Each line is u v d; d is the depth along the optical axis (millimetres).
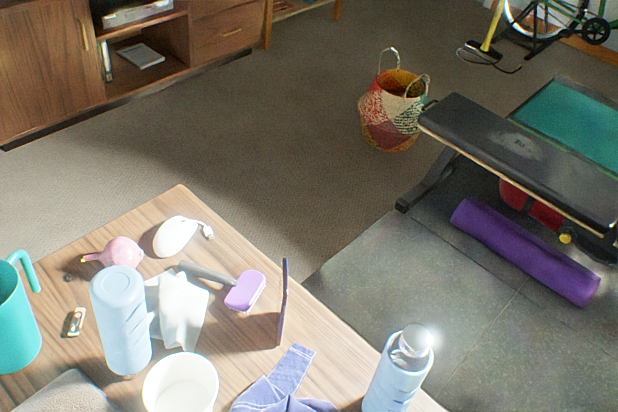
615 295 2098
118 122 2462
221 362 936
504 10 3597
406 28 3568
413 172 2487
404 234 2183
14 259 841
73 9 2066
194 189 2216
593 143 2848
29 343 863
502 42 3610
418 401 933
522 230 2180
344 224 2186
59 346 918
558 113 3022
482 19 3838
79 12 2091
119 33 2285
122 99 2536
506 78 3256
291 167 2397
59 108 2257
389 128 2400
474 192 2434
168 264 1072
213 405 880
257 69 2951
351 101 2847
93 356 913
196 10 2530
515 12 3871
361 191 2344
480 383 1743
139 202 2123
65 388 822
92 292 721
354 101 2850
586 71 3467
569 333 1936
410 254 2109
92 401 816
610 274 2176
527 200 2257
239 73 2897
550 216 2231
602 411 1730
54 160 2229
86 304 983
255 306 1028
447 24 3699
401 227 2210
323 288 1934
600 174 1924
